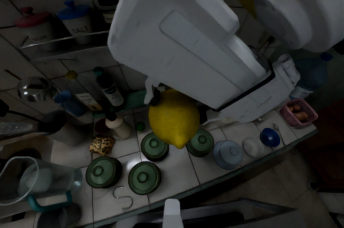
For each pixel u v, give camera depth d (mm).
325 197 1017
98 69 392
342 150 825
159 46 80
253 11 88
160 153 416
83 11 244
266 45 650
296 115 586
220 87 112
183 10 63
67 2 229
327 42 56
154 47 80
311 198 1071
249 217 875
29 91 247
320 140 985
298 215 522
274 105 136
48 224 297
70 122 399
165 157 470
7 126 208
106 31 271
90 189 391
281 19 63
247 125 572
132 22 65
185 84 108
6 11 236
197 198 1057
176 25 72
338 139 849
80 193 381
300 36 62
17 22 210
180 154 480
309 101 1331
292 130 572
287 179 1172
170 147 493
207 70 97
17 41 290
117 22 64
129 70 523
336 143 864
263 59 110
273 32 95
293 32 63
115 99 509
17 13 246
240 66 96
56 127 418
